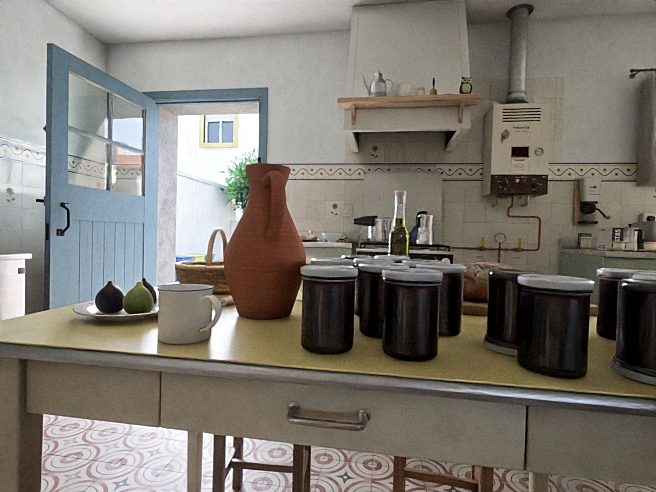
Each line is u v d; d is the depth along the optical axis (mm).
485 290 835
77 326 631
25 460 611
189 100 3118
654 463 463
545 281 454
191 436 1204
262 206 719
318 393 524
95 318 691
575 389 422
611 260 2118
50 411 598
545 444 482
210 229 6522
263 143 2991
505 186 2486
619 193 2602
